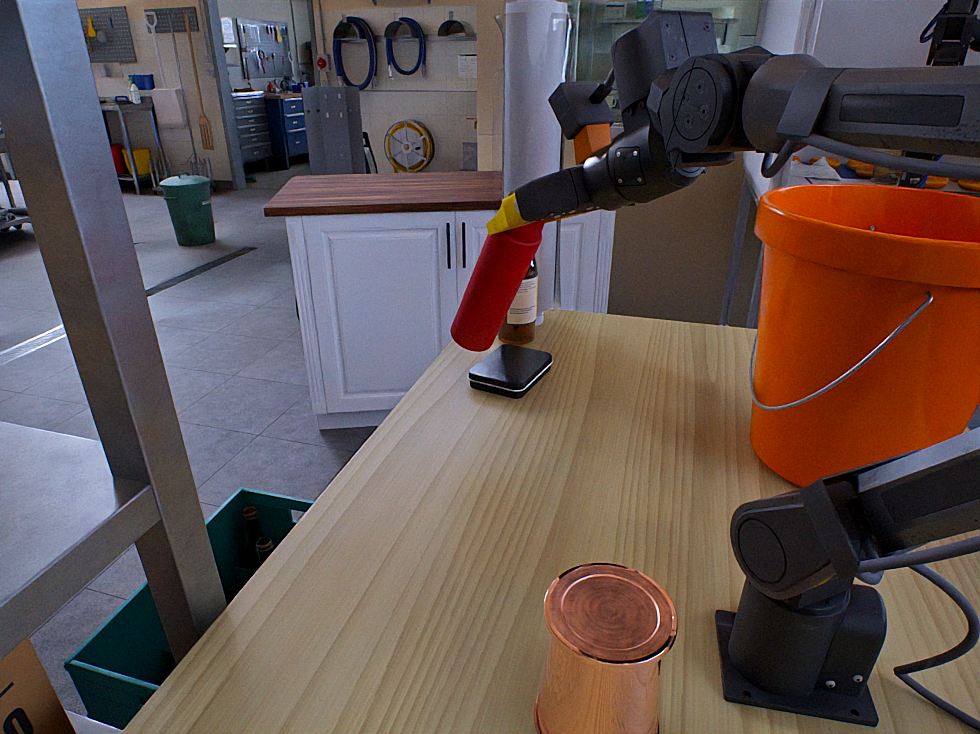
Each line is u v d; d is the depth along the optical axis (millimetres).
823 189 683
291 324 3313
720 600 512
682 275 2813
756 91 352
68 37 335
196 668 454
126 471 441
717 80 367
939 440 571
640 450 711
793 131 327
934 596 512
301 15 8986
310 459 2190
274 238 4930
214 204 6143
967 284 472
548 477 665
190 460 2184
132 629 915
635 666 337
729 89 367
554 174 518
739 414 782
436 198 2021
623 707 359
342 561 554
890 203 678
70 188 349
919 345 515
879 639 399
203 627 512
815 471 620
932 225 661
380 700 432
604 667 338
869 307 519
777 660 415
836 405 575
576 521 602
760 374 657
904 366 529
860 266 501
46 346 3071
